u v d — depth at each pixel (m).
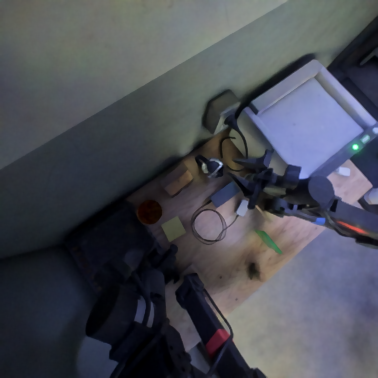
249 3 0.254
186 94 0.349
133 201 0.679
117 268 0.280
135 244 0.647
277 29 0.359
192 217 0.653
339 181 0.738
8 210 0.305
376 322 1.336
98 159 0.347
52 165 0.280
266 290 1.336
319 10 0.402
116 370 0.204
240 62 0.376
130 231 0.654
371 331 1.323
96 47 0.177
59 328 0.467
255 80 0.514
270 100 0.546
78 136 0.263
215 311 0.624
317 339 1.294
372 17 0.742
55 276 0.557
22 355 0.367
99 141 0.303
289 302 1.329
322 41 0.597
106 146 0.328
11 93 0.165
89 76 0.197
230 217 0.687
